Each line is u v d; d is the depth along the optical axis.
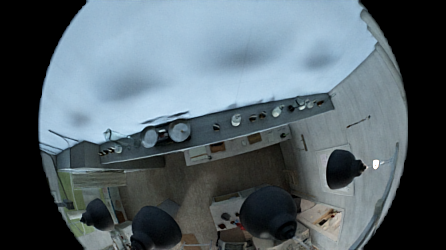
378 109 0.432
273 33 0.389
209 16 0.285
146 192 2.778
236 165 3.116
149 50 0.341
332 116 1.282
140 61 0.369
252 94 0.951
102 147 0.995
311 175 1.934
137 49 0.308
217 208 2.065
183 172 3.031
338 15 0.175
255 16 0.303
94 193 1.498
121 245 1.229
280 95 1.085
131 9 0.145
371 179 0.483
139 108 0.692
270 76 0.739
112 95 0.458
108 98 0.459
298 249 1.374
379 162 0.185
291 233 0.235
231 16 0.298
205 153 2.369
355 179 0.792
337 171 0.445
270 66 0.632
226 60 0.531
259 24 0.342
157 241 0.292
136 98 0.584
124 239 1.431
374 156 0.504
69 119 0.334
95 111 0.479
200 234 2.458
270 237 0.314
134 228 0.297
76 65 0.151
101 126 0.671
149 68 0.429
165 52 0.384
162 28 0.275
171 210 2.263
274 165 3.111
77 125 0.453
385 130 0.342
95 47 0.172
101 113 0.533
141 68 0.407
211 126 1.101
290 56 0.551
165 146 1.039
